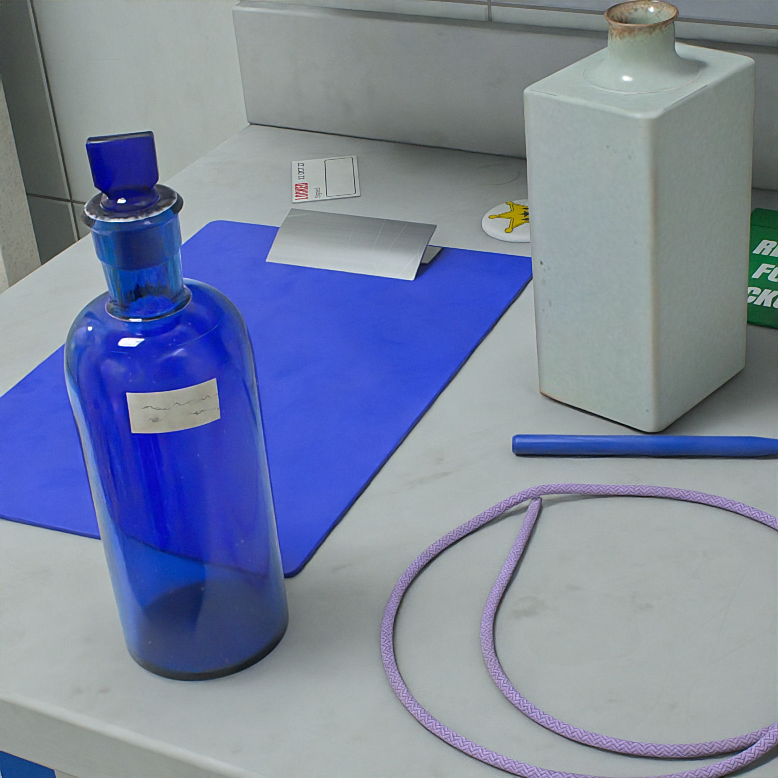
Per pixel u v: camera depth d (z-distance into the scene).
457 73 1.134
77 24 1.303
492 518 0.780
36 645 0.732
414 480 0.817
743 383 0.868
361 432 0.854
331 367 0.914
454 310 0.958
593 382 0.840
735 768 0.626
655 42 0.764
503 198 1.091
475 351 0.921
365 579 0.752
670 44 0.770
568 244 0.808
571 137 0.777
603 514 0.779
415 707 0.668
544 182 0.801
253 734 0.670
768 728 0.640
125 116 1.326
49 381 0.928
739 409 0.846
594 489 0.788
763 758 0.634
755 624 0.702
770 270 0.967
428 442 0.845
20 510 0.819
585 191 0.786
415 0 1.146
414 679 0.691
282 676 0.699
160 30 1.266
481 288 0.978
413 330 0.942
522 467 0.818
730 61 0.790
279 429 0.863
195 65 1.266
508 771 0.638
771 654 0.684
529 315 0.951
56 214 1.418
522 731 0.658
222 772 0.657
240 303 0.989
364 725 0.669
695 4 1.049
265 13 1.186
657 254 0.777
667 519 0.771
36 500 0.826
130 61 1.295
